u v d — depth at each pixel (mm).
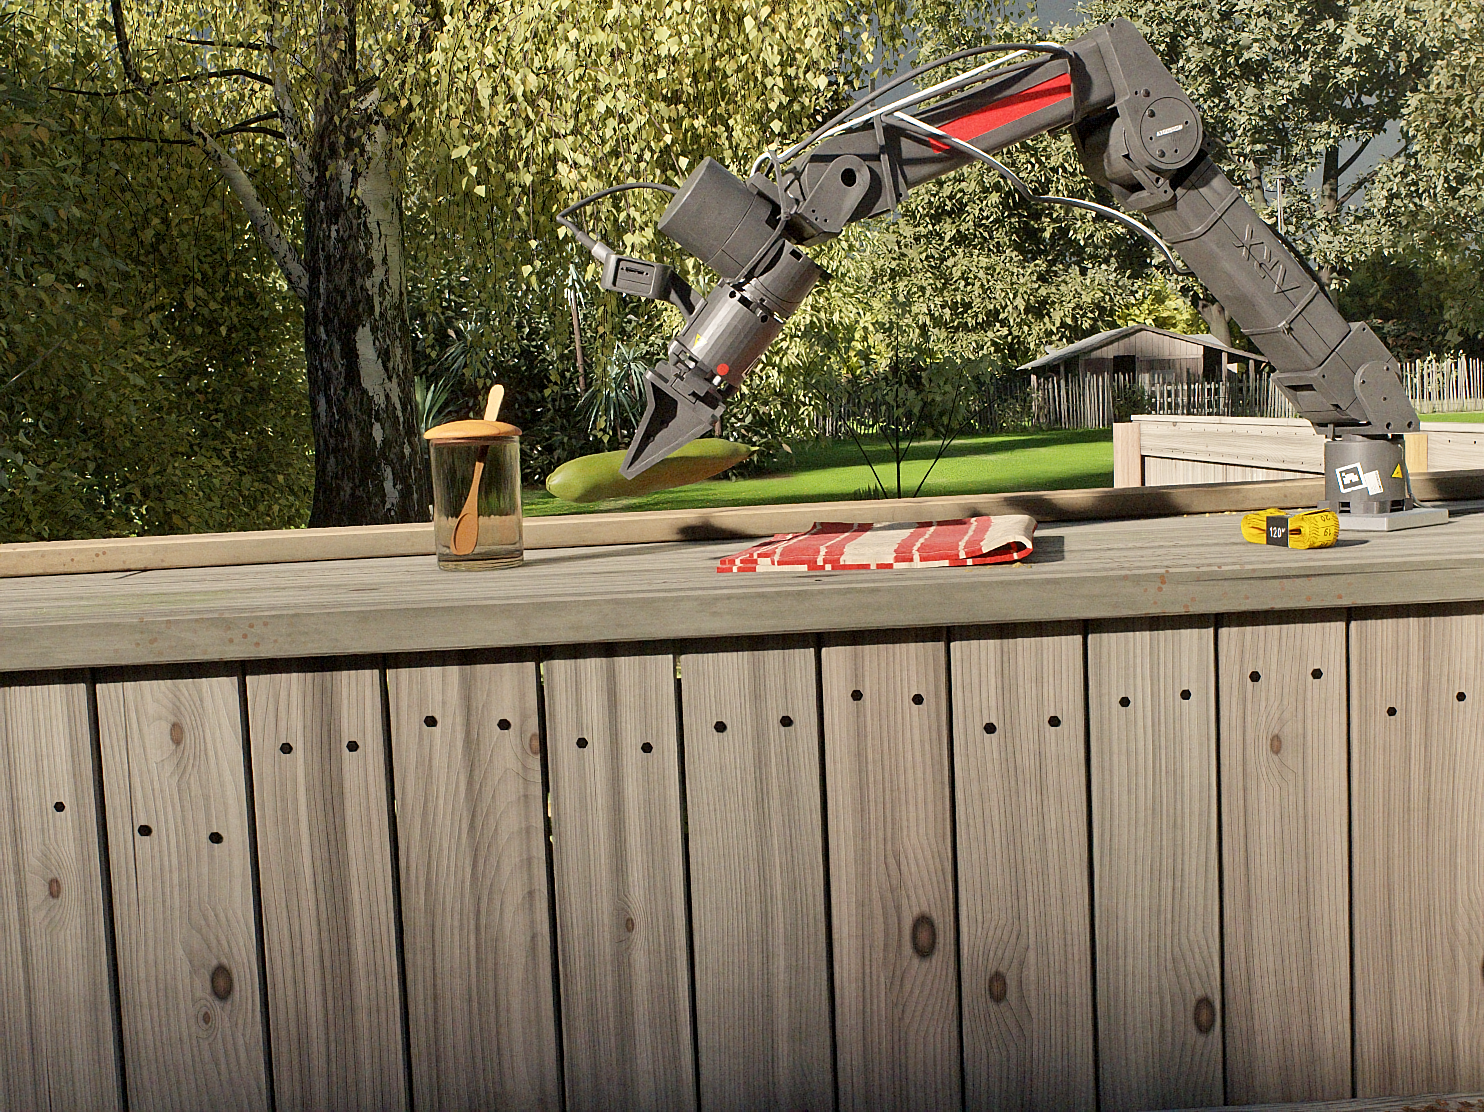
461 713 986
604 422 8713
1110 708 1005
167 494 8944
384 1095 1005
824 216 1061
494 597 973
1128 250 46060
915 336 44390
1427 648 1011
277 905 991
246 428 11097
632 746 992
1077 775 1009
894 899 1009
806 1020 1014
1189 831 1015
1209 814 1014
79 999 989
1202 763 1011
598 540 1395
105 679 974
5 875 980
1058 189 43752
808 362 23450
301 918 992
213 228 10094
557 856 996
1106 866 1014
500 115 7712
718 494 18601
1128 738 1007
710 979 1009
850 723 998
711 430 22439
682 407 1076
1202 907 1019
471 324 23650
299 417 11299
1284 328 1172
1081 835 1012
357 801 987
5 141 8528
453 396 22375
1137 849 1014
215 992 994
